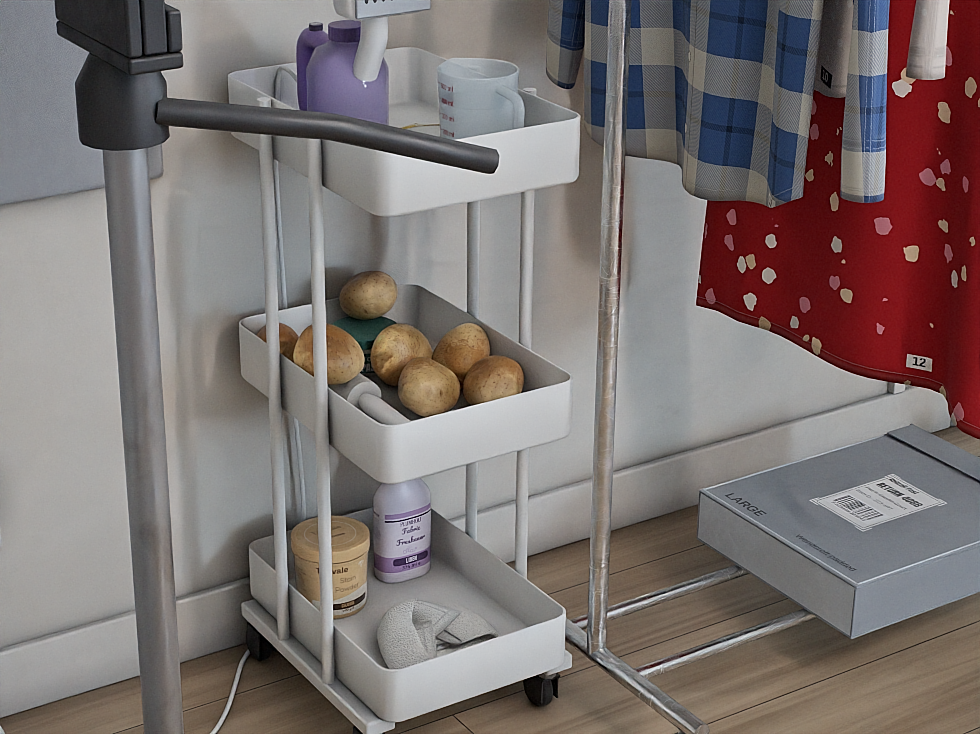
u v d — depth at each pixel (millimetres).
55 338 2359
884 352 2380
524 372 2390
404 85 2466
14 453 2382
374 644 2482
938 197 2279
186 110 945
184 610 2583
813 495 2706
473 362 2399
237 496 2584
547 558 2887
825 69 2181
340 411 2243
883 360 2384
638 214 2797
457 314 2500
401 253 2594
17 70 2186
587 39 2369
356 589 2534
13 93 2193
